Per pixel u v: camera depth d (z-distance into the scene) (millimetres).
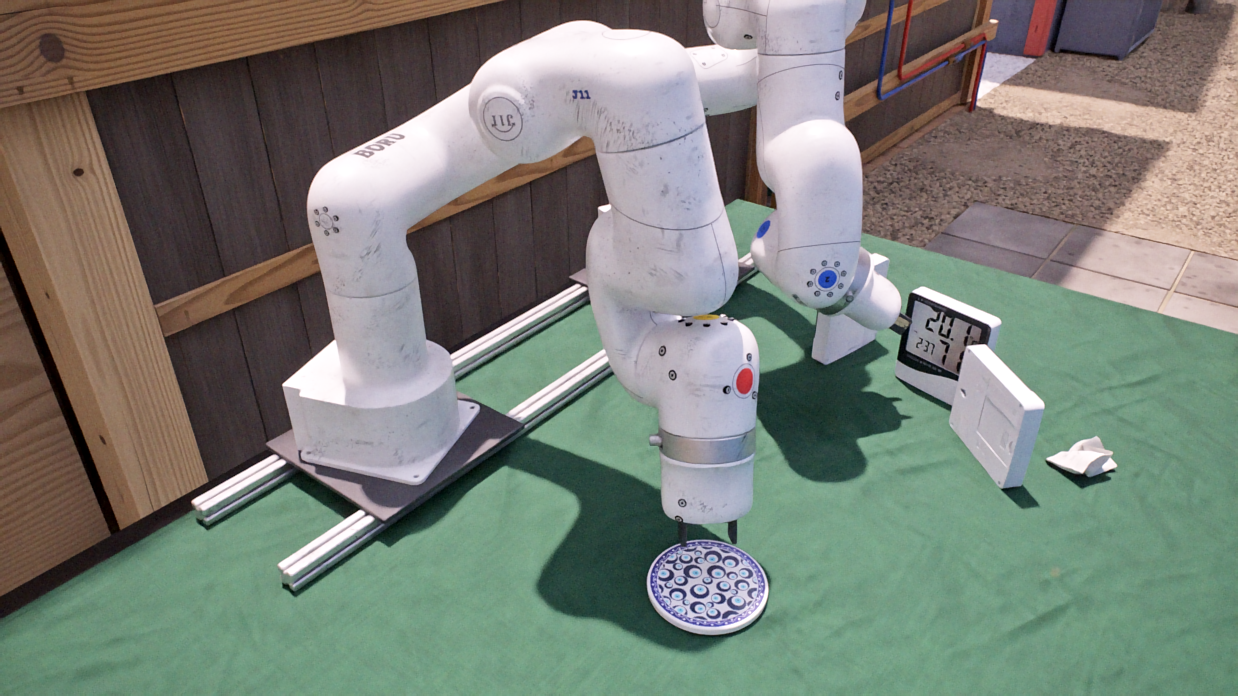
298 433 858
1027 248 3442
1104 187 3984
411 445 831
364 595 747
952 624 722
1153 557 787
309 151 1792
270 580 762
